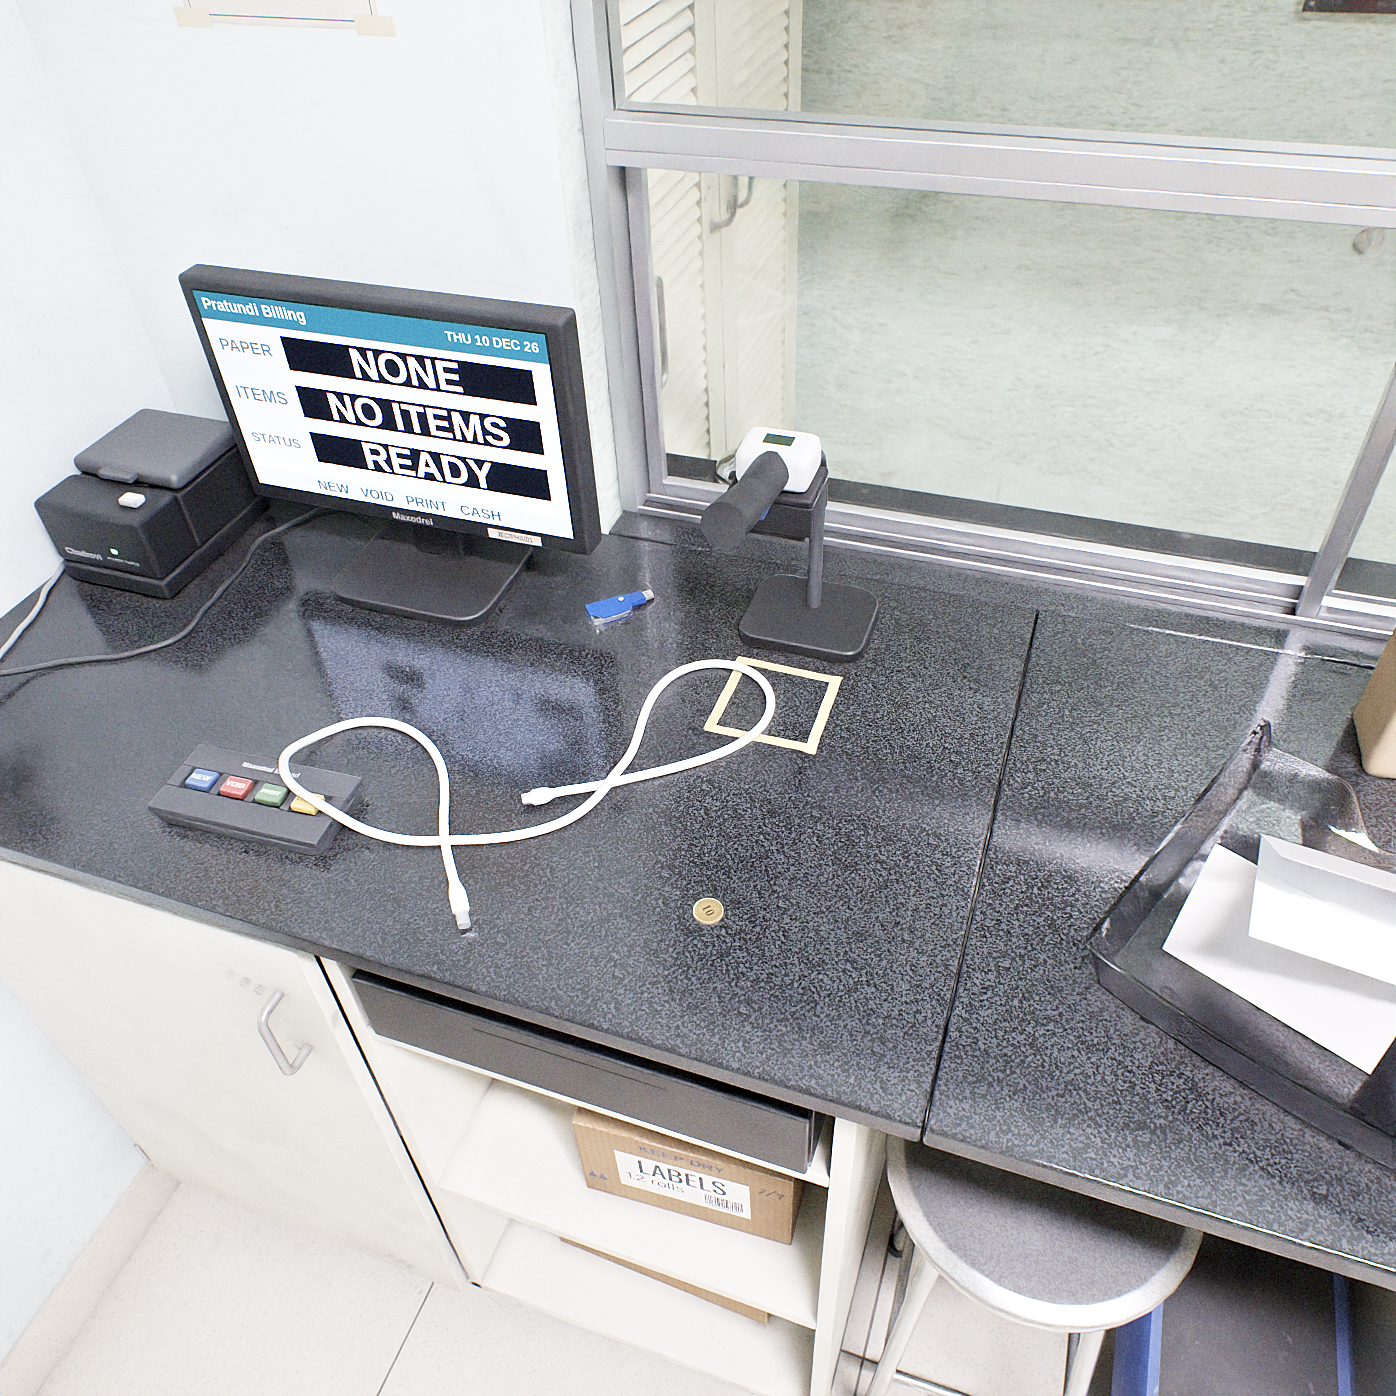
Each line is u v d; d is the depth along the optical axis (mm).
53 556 1293
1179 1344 1321
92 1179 1563
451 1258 1453
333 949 906
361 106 1066
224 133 1135
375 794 1022
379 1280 1621
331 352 1082
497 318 995
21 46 1133
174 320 1323
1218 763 1007
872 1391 1365
